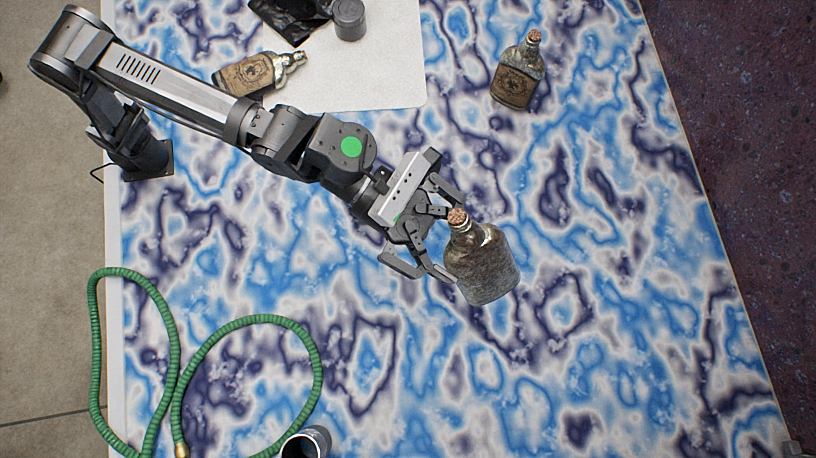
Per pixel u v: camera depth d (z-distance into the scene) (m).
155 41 1.050
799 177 0.748
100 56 0.565
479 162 0.977
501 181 0.966
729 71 0.851
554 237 0.937
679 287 0.912
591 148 0.983
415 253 0.628
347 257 0.929
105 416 1.616
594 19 1.059
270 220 0.948
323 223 0.946
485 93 1.015
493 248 0.607
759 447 0.842
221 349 0.887
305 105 1.006
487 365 0.878
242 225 0.946
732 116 0.860
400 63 1.030
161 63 0.578
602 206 0.952
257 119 0.575
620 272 0.919
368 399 0.864
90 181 1.825
